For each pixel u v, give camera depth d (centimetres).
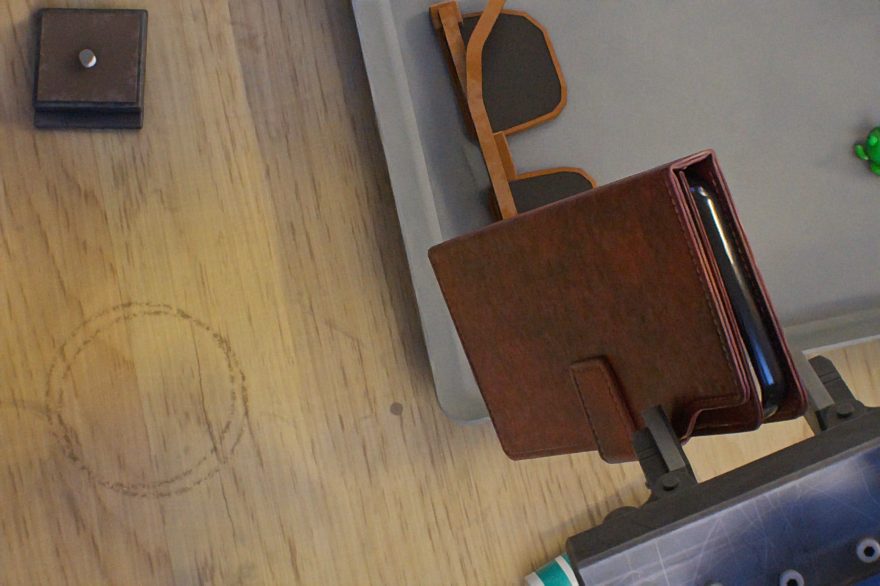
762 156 87.5
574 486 84.5
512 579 83.6
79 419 84.9
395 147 85.5
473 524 84.1
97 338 85.7
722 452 84.9
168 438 84.7
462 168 87.2
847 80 88.3
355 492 84.3
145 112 88.0
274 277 86.4
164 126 87.8
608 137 87.6
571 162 87.3
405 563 83.7
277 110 88.1
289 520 84.0
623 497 84.4
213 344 85.7
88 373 85.3
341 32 88.9
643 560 49.1
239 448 84.7
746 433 85.1
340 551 83.8
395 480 84.5
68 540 83.7
